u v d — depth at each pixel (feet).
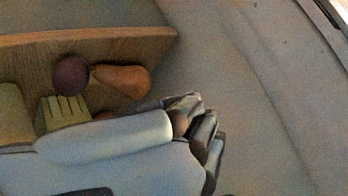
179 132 0.474
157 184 0.443
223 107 1.525
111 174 0.420
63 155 0.404
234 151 1.502
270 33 1.147
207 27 1.524
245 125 1.415
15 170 0.368
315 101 1.021
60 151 0.404
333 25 0.869
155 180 0.440
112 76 1.499
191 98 0.593
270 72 1.135
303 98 1.059
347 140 0.916
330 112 0.970
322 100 0.994
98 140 0.423
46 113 1.485
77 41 1.262
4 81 1.224
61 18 1.301
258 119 1.342
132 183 0.427
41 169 0.384
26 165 0.378
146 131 0.445
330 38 0.883
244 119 1.416
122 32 1.408
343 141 0.931
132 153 0.446
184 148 0.475
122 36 1.401
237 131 1.466
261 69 1.168
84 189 0.402
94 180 0.409
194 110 0.544
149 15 1.646
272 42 1.147
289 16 1.057
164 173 0.445
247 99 1.381
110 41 1.389
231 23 1.259
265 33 1.168
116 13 1.516
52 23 1.256
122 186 0.421
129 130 0.439
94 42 1.333
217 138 0.691
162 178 0.445
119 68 1.538
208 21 1.510
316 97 1.015
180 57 1.754
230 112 1.488
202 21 1.547
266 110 1.295
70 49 1.289
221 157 0.640
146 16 1.627
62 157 0.403
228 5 1.259
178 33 1.732
